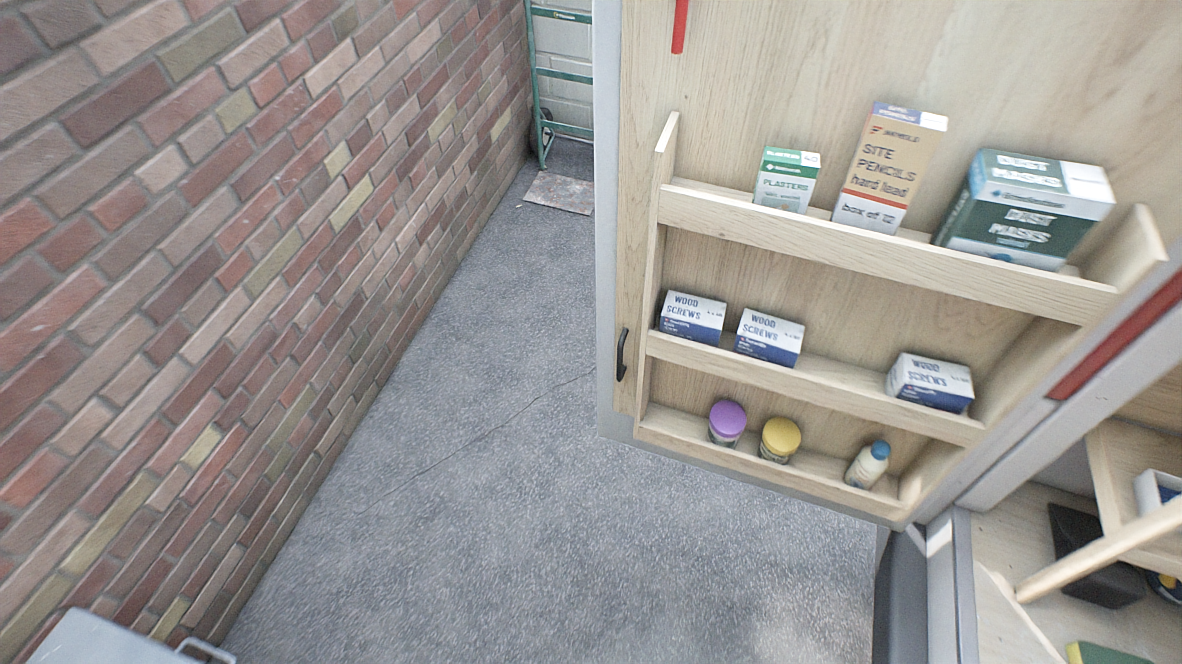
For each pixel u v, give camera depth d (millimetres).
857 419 1211
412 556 1910
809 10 694
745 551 1915
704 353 1069
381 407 2246
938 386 971
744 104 806
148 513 1416
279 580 1864
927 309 950
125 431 1306
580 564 1895
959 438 1000
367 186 1917
